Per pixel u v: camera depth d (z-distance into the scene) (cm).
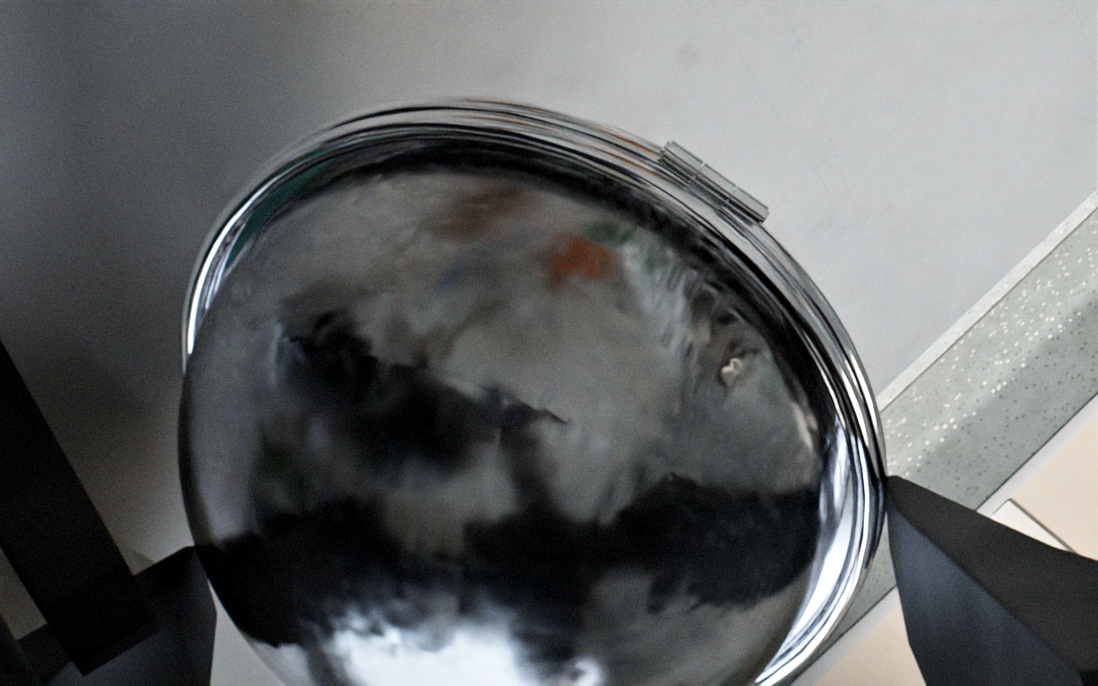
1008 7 35.9
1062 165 38.9
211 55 26.3
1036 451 199.3
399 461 20.2
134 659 20.6
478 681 20.7
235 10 26.2
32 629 24.6
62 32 24.7
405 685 20.9
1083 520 193.1
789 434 21.9
